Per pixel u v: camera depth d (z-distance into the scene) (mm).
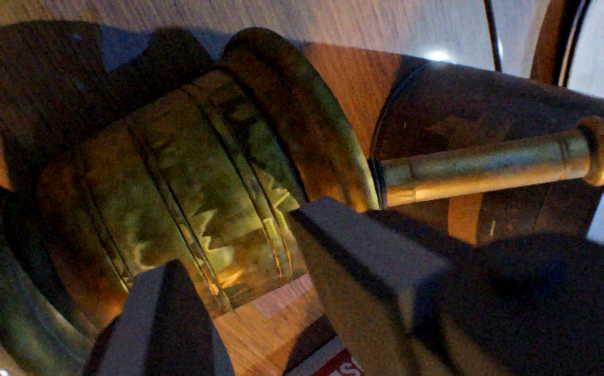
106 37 137
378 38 212
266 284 119
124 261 95
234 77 117
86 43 133
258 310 231
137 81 150
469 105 197
